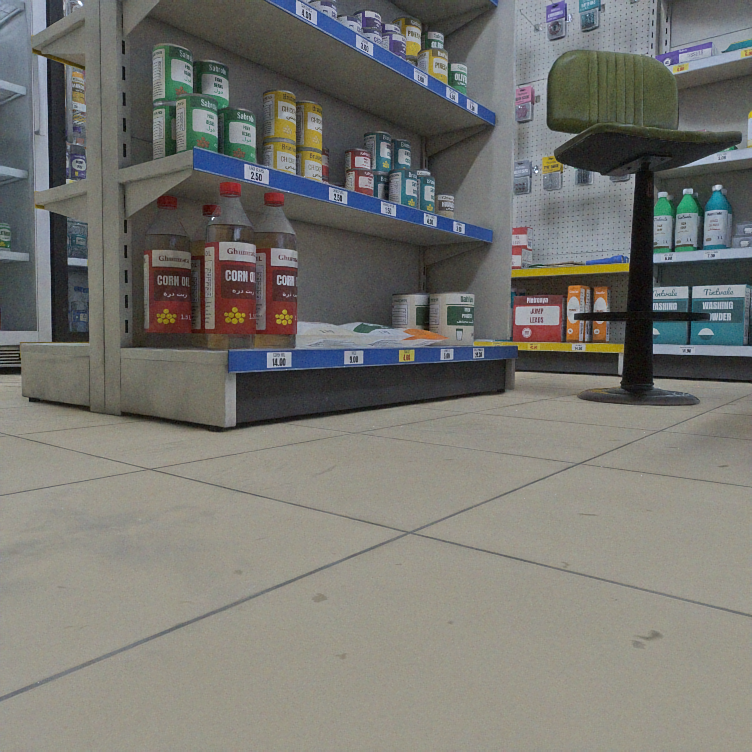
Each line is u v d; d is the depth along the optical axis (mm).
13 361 2480
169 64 1211
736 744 276
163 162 1183
